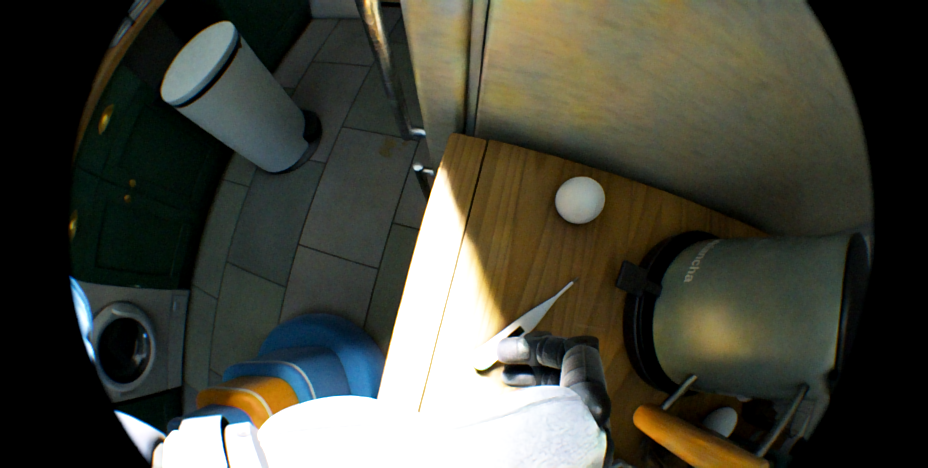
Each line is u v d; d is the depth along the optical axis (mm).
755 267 140
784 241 131
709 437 107
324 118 1279
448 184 277
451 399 235
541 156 288
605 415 73
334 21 1435
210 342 1011
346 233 1167
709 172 244
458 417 67
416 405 232
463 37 184
